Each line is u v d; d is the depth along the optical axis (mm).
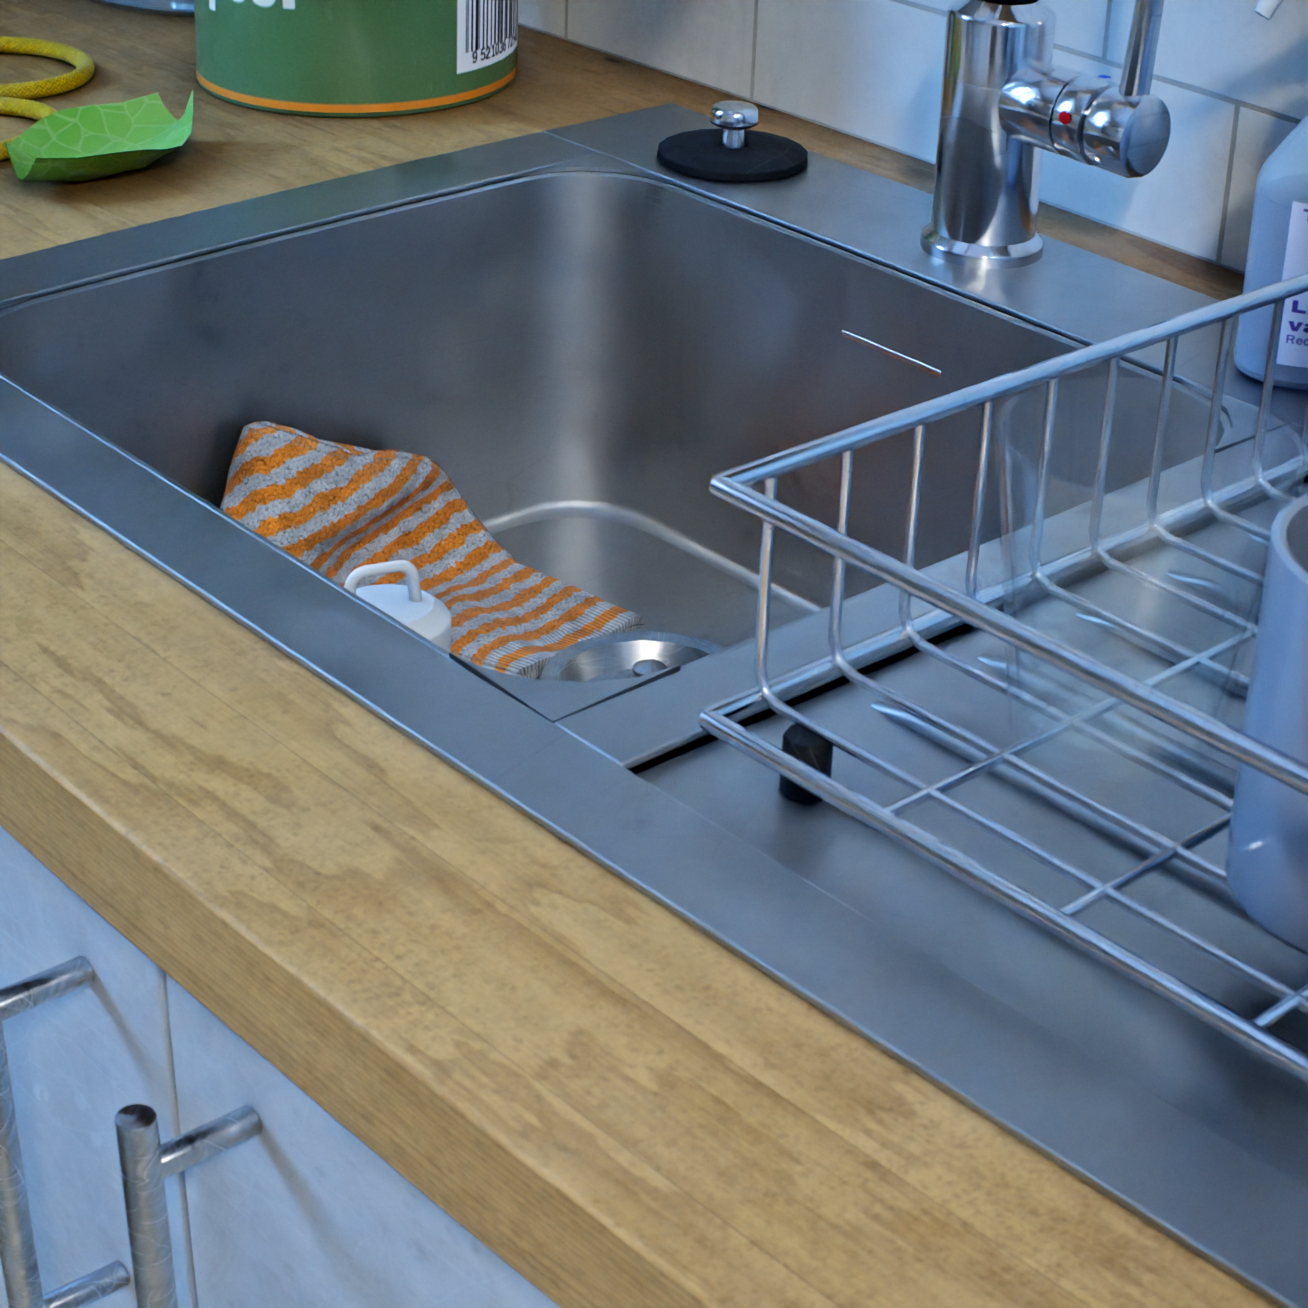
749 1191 549
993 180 1052
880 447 1094
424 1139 589
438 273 1143
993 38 1023
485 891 648
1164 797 704
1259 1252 529
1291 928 592
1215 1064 596
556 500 1231
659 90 1300
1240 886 607
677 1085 581
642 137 1215
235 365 1084
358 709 728
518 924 636
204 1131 699
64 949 781
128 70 1313
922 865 670
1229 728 549
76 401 1035
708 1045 595
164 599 783
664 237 1166
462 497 1167
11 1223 782
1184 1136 564
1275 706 579
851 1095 580
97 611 775
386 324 1132
